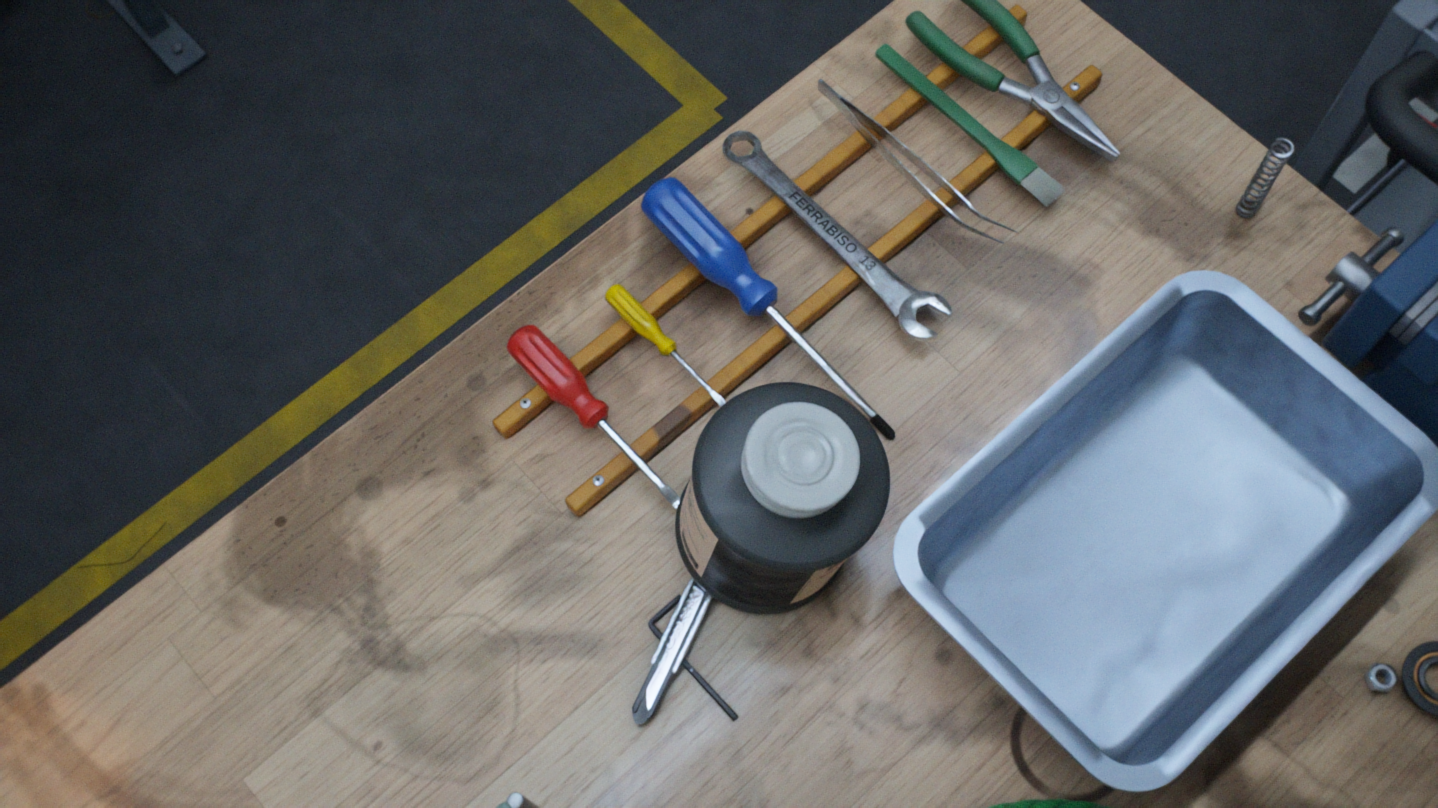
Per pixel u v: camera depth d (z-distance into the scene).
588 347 0.749
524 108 1.844
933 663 0.694
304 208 1.792
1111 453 0.731
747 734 0.683
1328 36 1.871
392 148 1.824
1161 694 0.683
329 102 1.852
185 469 1.660
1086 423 0.727
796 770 0.676
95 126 1.843
